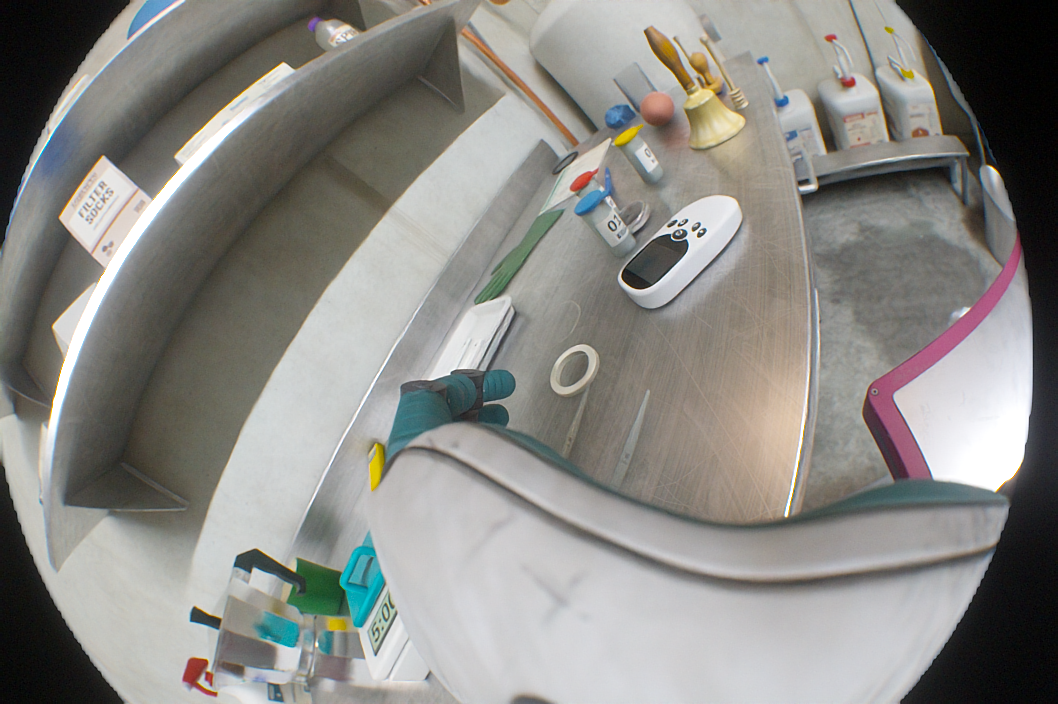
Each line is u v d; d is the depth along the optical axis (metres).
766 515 0.108
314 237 0.484
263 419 0.436
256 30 0.312
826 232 0.857
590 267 0.348
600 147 0.577
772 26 0.590
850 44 0.404
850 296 0.707
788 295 0.151
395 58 0.416
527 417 0.286
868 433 0.523
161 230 0.206
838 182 0.860
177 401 0.347
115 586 0.194
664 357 0.206
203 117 0.326
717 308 0.191
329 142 0.482
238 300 0.412
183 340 0.355
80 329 0.135
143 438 0.302
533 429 0.270
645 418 0.192
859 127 0.558
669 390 0.189
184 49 0.195
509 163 0.734
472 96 0.666
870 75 0.446
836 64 0.535
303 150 0.413
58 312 0.182
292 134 0.345
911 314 0.502
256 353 0.432
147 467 0.301
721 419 0.152
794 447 0.113
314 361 0.491
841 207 0.823
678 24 0.461
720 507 0.127
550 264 0.435
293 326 0.469
